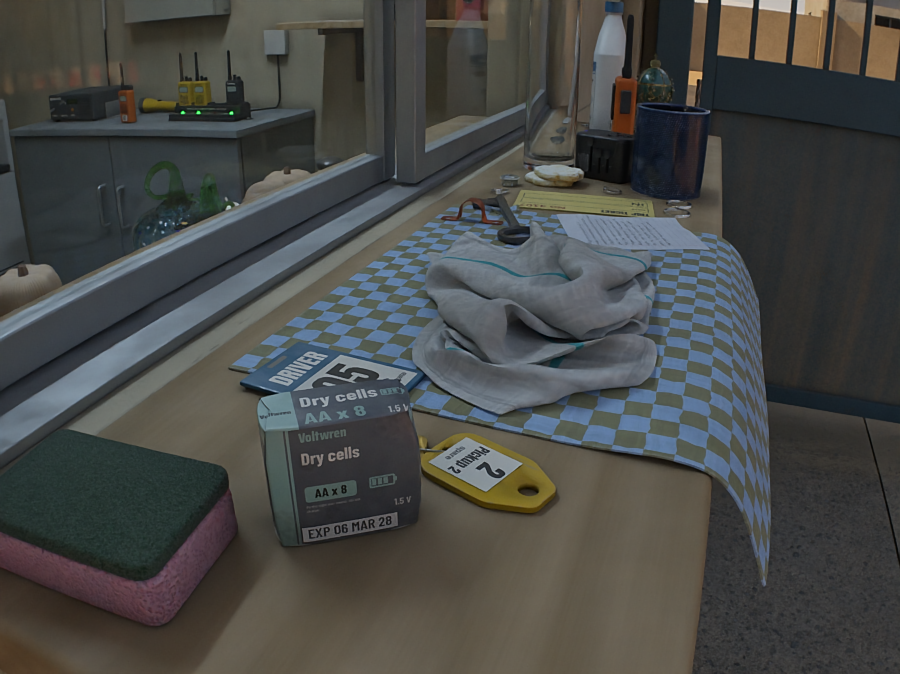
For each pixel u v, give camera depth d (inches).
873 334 80.74
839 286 80.22
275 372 15.79
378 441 10.55
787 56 71.94
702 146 30.39
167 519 9.58
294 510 10.60
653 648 9.09
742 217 81.59
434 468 12.73
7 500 9.66
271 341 17.55
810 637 55.32
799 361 85.85
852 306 80.50
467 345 16.25
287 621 9.53
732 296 21.31
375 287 20.83
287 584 10.20
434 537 11.26
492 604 9.93
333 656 9.00
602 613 9.73
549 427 14.14
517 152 40.27
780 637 55.70
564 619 9.64
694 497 12.12
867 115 70.69
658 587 10.16
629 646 9.14
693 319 18.89
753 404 16.97
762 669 52.70
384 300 19.94
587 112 61.22
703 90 76.73
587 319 16.70
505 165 36.90
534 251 20.98
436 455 13.10
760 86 74.15
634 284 19.80
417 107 29.45
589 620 9.61
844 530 68.00
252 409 14.73
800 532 68.24
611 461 13.17
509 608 9.85
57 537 9.03
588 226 26.65
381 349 17.19
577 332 16.77
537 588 10.22
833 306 81.45
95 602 9.33
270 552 10.83
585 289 16.86
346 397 10.85
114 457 10.87
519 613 9.76
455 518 11.69
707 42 74.32
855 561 63.58
